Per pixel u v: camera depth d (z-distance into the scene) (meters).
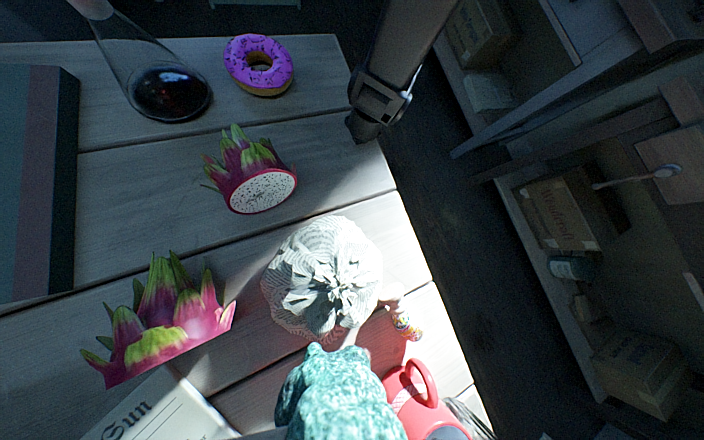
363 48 1.423
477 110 1.235
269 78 0.282
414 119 1.405
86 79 0.255
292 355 0.253
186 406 0.208
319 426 0.063
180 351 0.158
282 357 0.247
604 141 1.115
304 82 0.334
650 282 1.118
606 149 1.117
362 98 0.223
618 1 0.602
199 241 0.249
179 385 0.210
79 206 0.227
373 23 1.500
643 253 1.109
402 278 0.306
